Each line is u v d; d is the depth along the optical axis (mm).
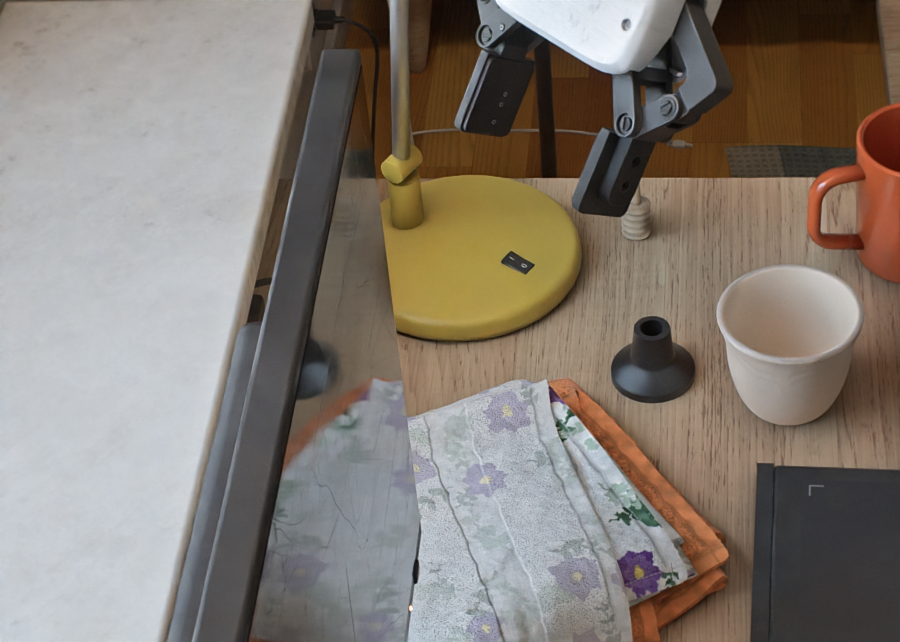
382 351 1091
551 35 1032
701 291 1536
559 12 1028
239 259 1405
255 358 883
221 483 932
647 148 1032
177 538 1240
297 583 877
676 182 1621
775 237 1571
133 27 1593
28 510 1263
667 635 1324
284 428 855
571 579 1297
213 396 1319
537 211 1578
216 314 1370
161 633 1193
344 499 984
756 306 1446
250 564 805
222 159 1479
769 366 1387
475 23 3039
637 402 1464
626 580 1311
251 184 1458
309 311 903
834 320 1438
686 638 1322
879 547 1349
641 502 1349
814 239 1511
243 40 1573
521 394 1397
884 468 1408
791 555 1349
